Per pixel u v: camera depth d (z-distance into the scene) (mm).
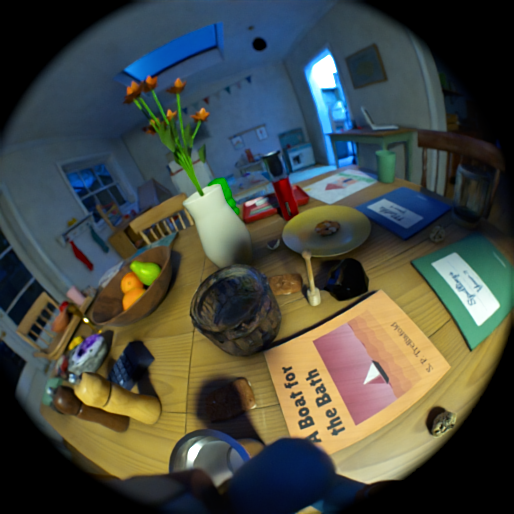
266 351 214
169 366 254
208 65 1920
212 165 3705
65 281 1292
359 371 146
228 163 3720
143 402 172
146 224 957
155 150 3311
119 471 87
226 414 163
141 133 3026
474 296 115
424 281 190
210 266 461
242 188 2009
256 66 2470
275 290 304
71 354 257
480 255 139
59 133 1240
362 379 137
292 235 408
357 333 181
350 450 88
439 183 1058
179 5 472
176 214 4245
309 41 1438
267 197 659
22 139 659
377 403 109
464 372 71
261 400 173
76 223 1495
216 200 309
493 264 110
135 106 2124
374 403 111
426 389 88
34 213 1017
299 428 123
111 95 1394
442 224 239
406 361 125
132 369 241
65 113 1012
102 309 368
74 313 359
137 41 733
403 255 244
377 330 171
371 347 160
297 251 342
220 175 3859
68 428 138
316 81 2223
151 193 3142
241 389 187
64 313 464
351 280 233
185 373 236
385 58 746
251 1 617
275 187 435
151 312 375
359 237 309
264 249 428
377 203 383
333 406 129
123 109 1967
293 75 2507
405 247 254
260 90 2829
